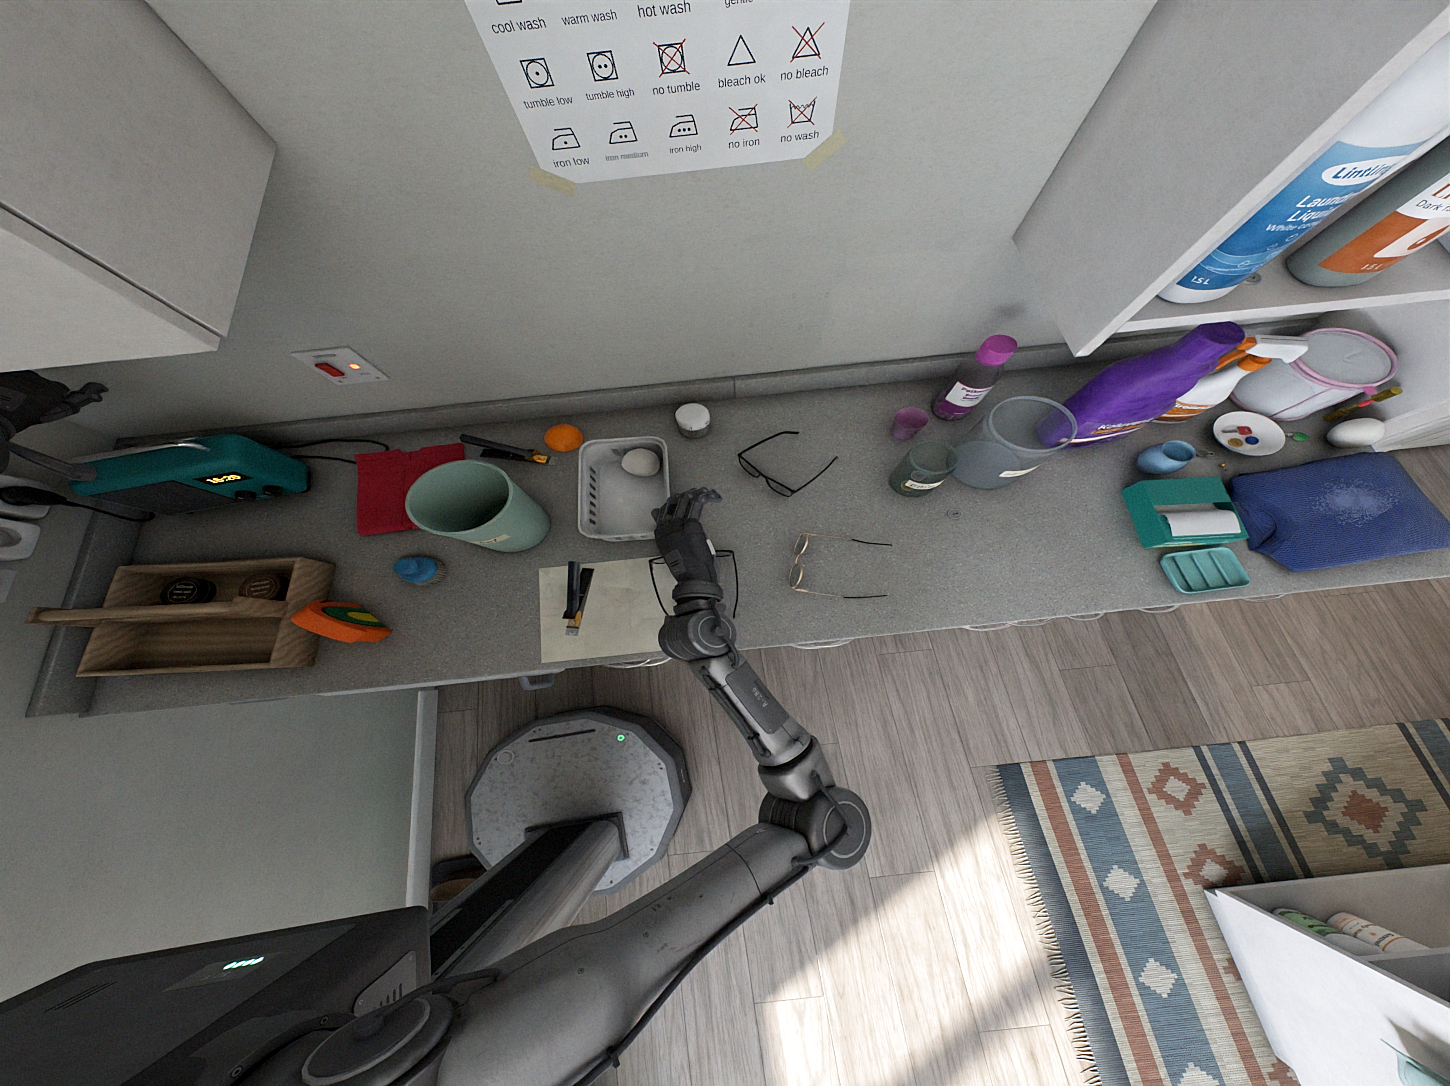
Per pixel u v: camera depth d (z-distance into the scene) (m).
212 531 0.893
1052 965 1.338
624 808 1.284
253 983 0.398
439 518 0.769
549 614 0.817
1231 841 1.425
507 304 0.681
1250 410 0.904
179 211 0.353
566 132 0.472
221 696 0.787
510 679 1.659
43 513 0.752
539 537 0.848
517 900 0.852
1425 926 1.255
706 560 0.611
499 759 1.328
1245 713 1.549
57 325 0.326
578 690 1.639
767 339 0.815
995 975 1.337
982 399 0.941
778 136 0.495
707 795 1.515
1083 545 0.831
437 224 0.553
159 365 0.729
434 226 0.555
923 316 0.797
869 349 0.872
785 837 0.525
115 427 0.871
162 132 0.351
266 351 0.723
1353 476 0.808
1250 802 1.459
